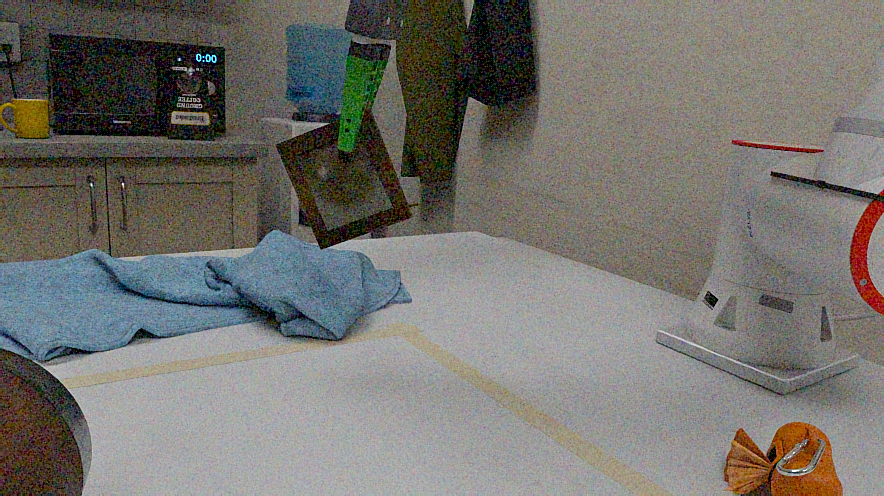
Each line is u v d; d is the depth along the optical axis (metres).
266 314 0.711
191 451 0.443
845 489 0.445
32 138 1.577
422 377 0.587
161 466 0.423
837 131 0.509
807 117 1.116
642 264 1.444
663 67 1.356
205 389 0.536
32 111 1.562
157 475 0.413
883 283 0.467
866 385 0.629
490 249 1.111
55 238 1.619
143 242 1.742
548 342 0.694
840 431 0.531
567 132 1.607
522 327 0.735
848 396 0.601
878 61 0.500
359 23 0.471
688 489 0.436
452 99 1.942
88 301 0.713
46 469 0.264
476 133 1.920
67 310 0.680
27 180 1.549
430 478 0.431
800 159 0.579
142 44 1.779
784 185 0.565
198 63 1.744
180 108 1.757
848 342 1.087
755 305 0.628
